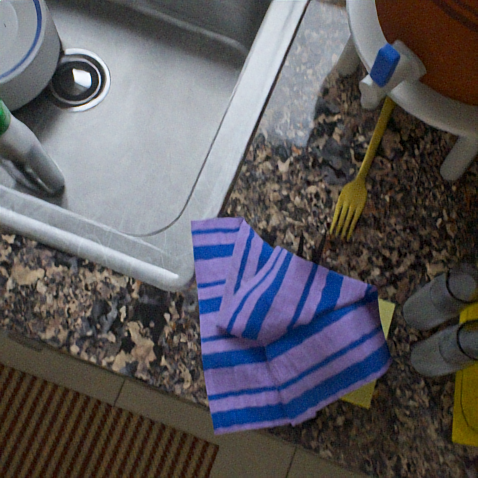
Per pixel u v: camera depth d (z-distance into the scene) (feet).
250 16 2.938
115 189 2.967
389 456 2.161
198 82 3.107
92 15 3.185
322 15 2.569
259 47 2.522
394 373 2.228
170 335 2.248
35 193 2.935
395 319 2.274
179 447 4.971
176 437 4.988
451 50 1.714
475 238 2.352
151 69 3.120
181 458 4.951
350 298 2.081
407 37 1.808
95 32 3.163
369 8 2.094
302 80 2.499
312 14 2.569
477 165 2.422
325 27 2.556
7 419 5.024
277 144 2.432
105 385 5.094
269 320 2.108
